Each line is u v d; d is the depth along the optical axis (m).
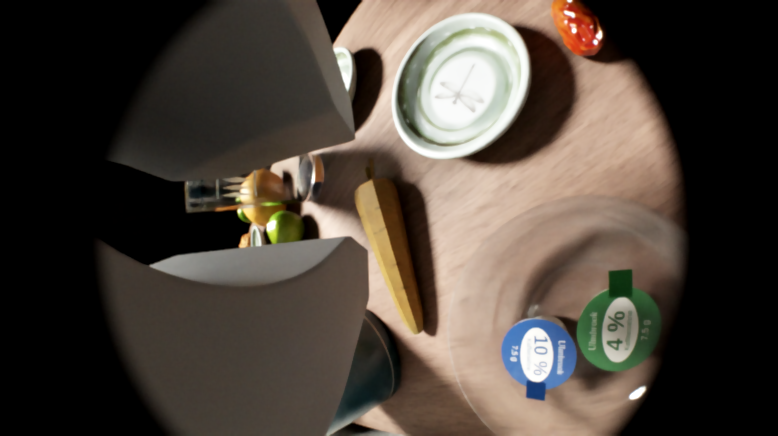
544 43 0.097
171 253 1.939
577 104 0.092
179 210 2.113
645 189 0.074
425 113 0.152
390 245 0.166
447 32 0.122
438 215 0.163
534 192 0.116
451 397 0.161
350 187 0.234
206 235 1.795
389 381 0.186
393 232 0.168
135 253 1.438
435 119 0.147
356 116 0.221
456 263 0.155
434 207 0.165
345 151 0.237
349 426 0.308
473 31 0.113
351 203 0.234
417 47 0.135
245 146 0.055
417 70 0.147
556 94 0.099
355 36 0.217
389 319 0.206
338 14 1.339
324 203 0.273
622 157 0.081
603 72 0.078
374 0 0.191
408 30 0.165
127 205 1.515
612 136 0.083
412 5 0.158
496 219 0.133
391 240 0.166
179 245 2.029
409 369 0.192
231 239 1.958
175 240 2.016
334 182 0.255
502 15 0.110
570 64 0.090
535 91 0.107
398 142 0.184
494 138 0.108
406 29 0.166
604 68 0.077
